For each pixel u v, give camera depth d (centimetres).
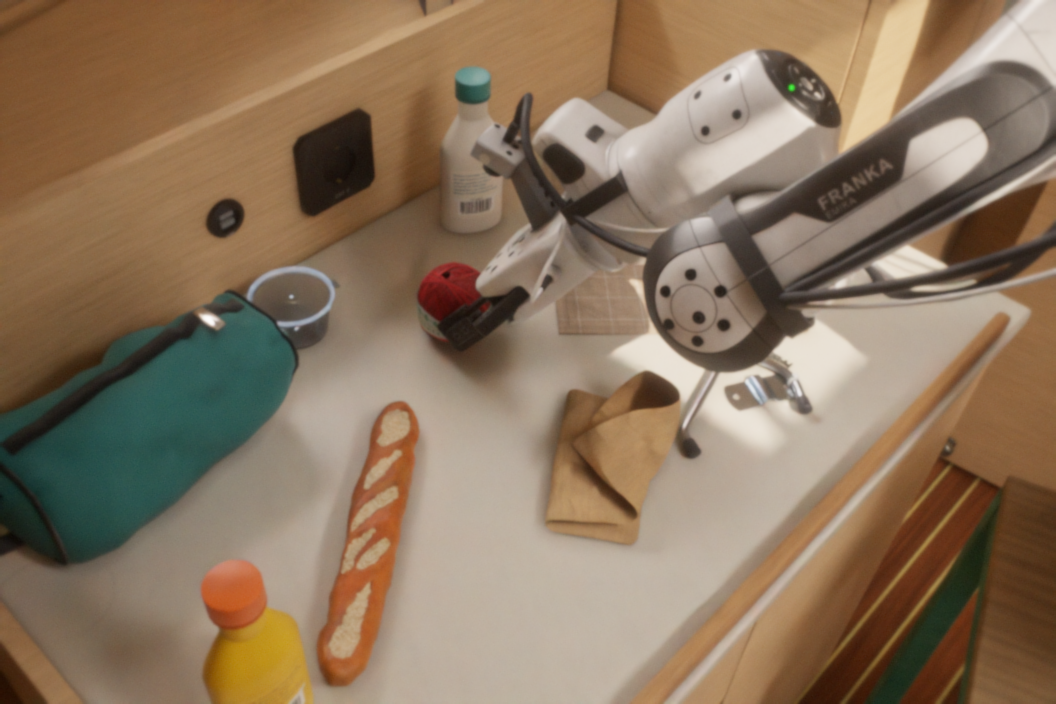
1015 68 52.1
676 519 79.8
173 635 71.3
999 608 91.9
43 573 74.3
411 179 104.6
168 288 88.3
